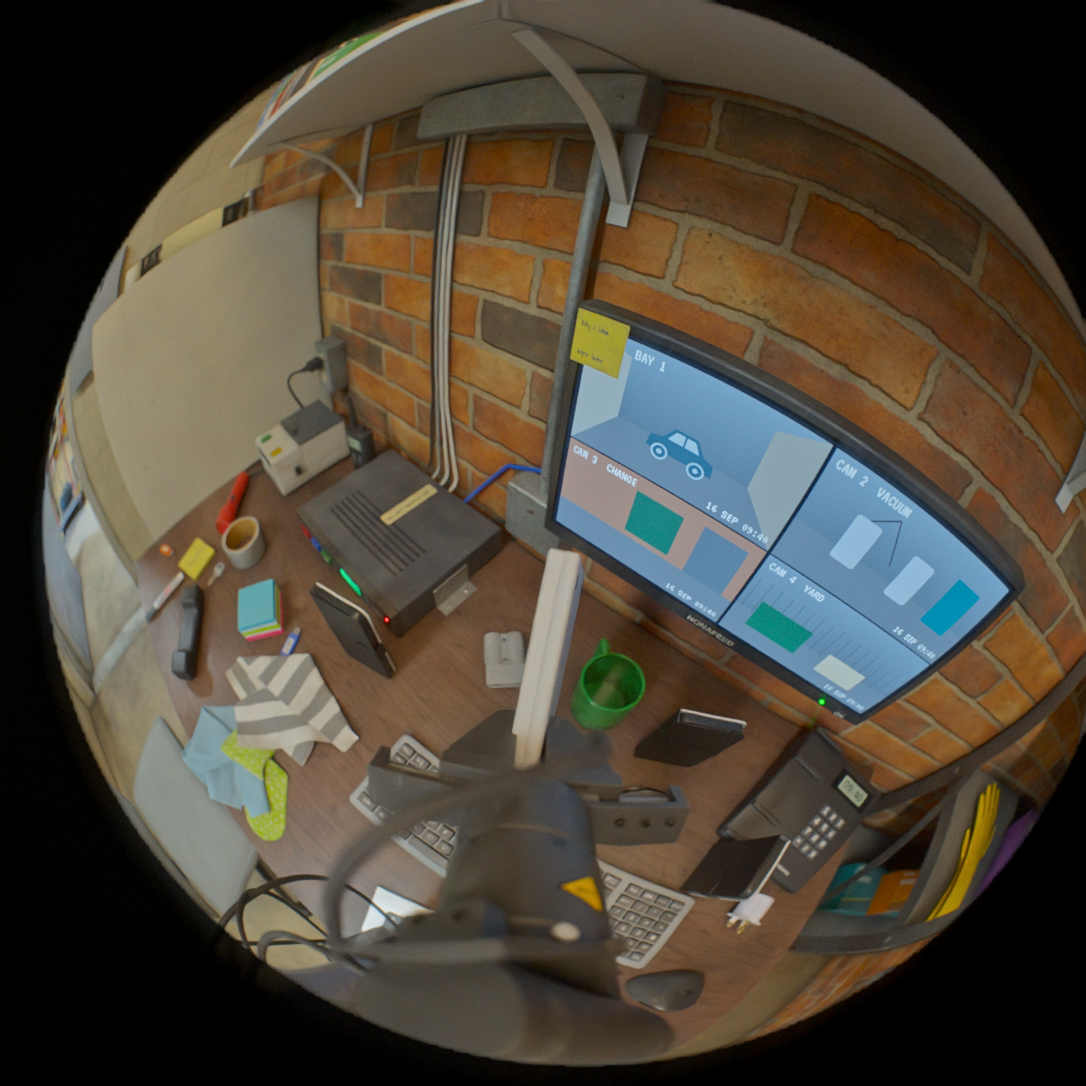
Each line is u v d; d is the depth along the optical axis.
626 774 0.496
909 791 0.448
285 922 0.459
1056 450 0.162
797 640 0.381
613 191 0.300
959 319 0.195
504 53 0.143
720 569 0.395
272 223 0.475
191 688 0.401
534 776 0.077
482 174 0.364
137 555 0.883
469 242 0.440
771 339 0.324
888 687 0.332
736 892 0.271
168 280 0.321
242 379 0.652
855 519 0.282
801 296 0.284
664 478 0.377
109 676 0.677
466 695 0.539
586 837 0.128
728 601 0.411
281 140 0.237
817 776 0.441
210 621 0.493
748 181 0.241
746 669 0.578
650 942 0.307
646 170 0.282
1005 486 0.228
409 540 0.624
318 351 0.747
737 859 0.336
